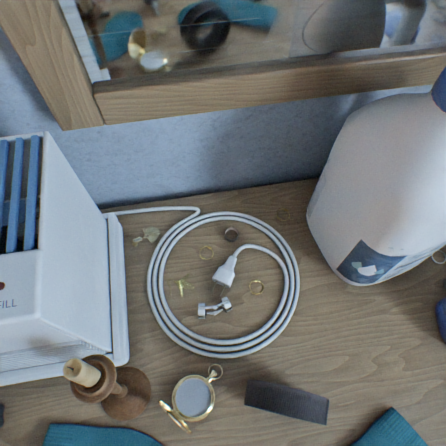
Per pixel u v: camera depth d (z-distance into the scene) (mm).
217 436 432
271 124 477
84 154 467
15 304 261
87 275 380
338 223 444
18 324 264
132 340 477
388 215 348
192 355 470
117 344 427
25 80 354
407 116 321
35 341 319
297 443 429
